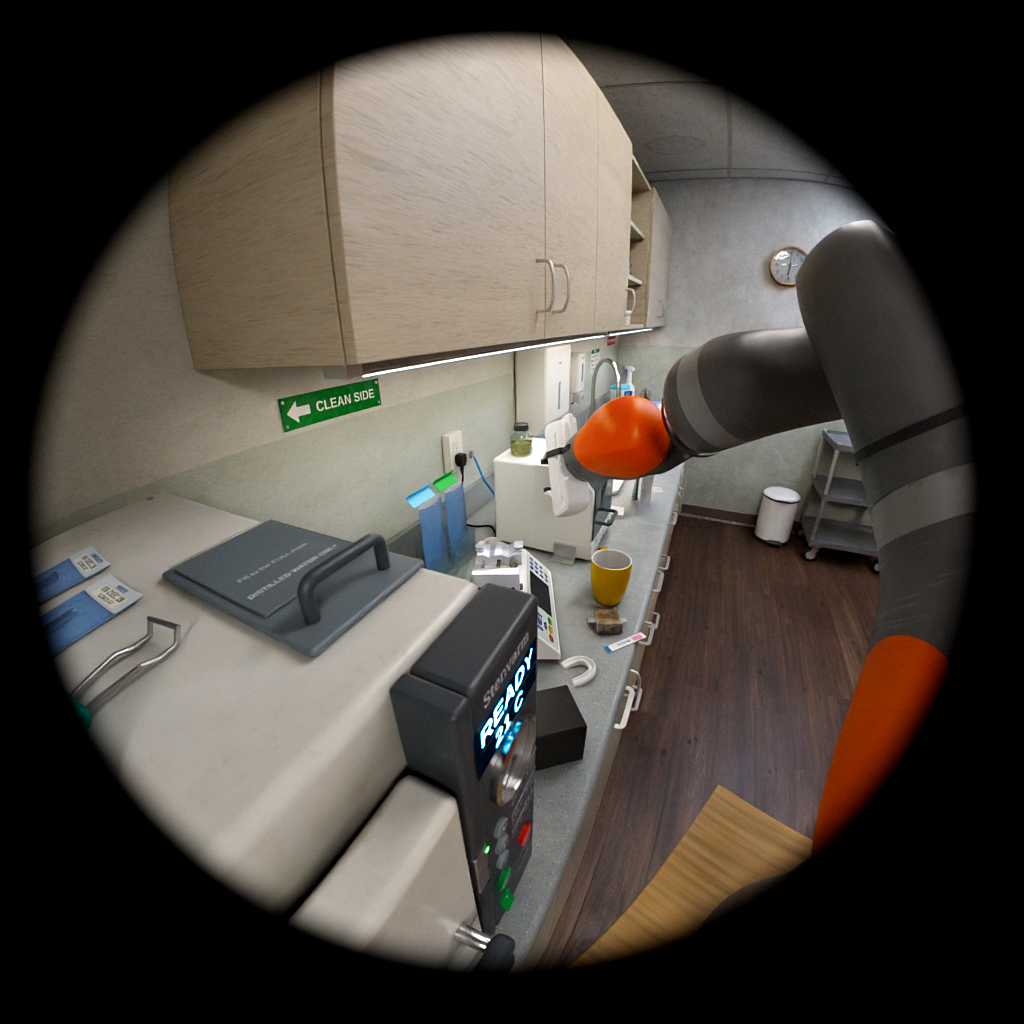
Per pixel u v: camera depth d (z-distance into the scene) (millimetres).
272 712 201
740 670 1826
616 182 1199
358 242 389
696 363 467
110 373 457
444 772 226
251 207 402
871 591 2278
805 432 2717
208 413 590
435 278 508
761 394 419
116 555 349
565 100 765
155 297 487
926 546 226
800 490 2871
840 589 2324
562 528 1076
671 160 2134
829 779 227
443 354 668
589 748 606
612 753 1201
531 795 382
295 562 319
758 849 471
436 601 286
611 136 1090
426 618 270
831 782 221
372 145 374
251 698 209
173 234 475
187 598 290
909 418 243
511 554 923
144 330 485
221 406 607
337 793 192
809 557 2615
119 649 236
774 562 2640
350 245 381
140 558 344
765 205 2303
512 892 399
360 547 282
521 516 1118
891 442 256
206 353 529
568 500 791
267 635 255
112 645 239
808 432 2708
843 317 272
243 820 149
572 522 1056
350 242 380
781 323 2537
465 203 533
